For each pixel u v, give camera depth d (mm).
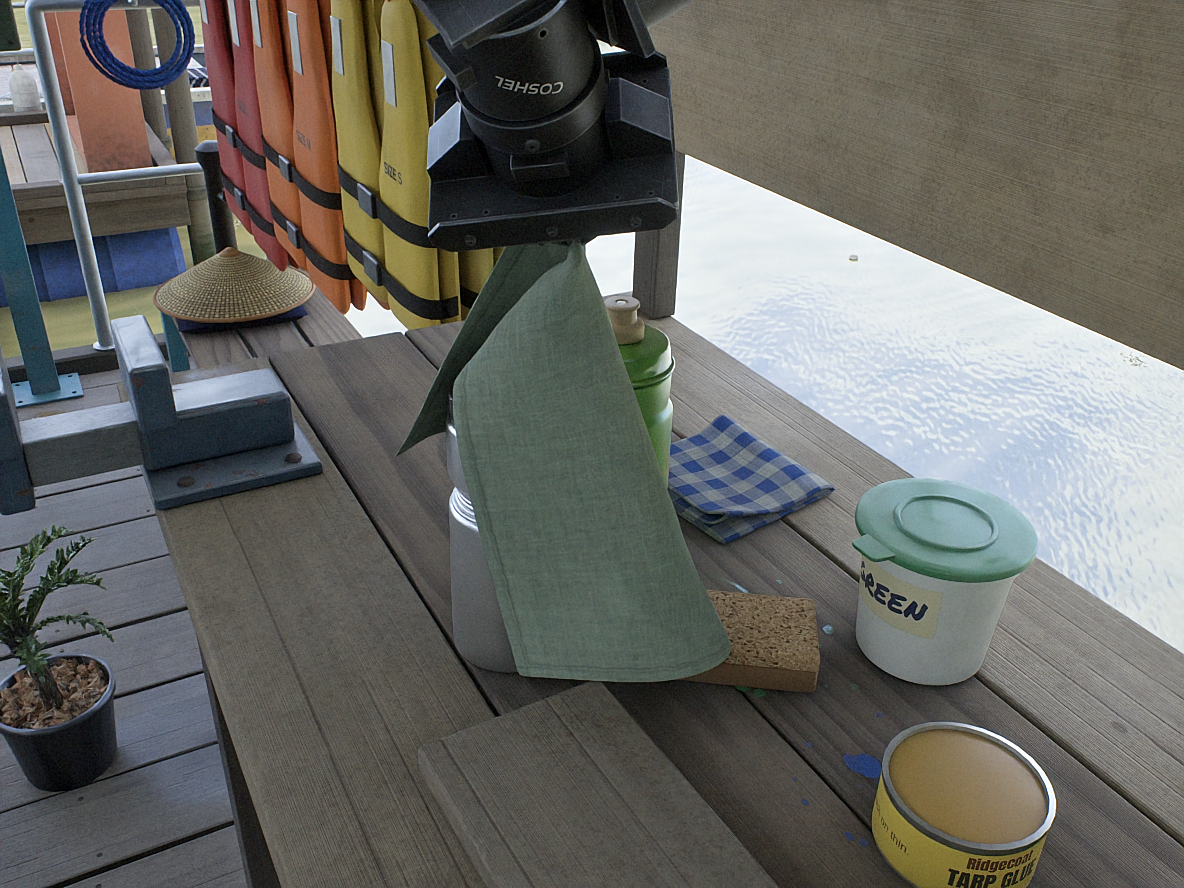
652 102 474
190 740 1776
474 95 430
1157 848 572
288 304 2241
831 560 803
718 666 662
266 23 1743
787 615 688
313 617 721
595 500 590
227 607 727
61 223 4465
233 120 2156
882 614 667
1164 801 601
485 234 477
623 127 462
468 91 432
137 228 4620
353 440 933
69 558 1581
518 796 564
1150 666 701
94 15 2571
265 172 1989
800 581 772
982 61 703
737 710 654
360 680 668
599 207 461
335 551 788
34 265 4641
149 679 1901
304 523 819
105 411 849
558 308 552
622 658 627
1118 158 632
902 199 793
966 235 747
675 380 1058
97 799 1661
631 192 473
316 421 962
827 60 832
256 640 698
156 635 2005
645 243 1167
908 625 655
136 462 851
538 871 523
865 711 657
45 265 4656
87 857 1567
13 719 1610
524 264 578
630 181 476
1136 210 629
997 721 653
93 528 2312
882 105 791
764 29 890
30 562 1526
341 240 1667
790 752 624
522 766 582
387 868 547
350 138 1446
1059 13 646
